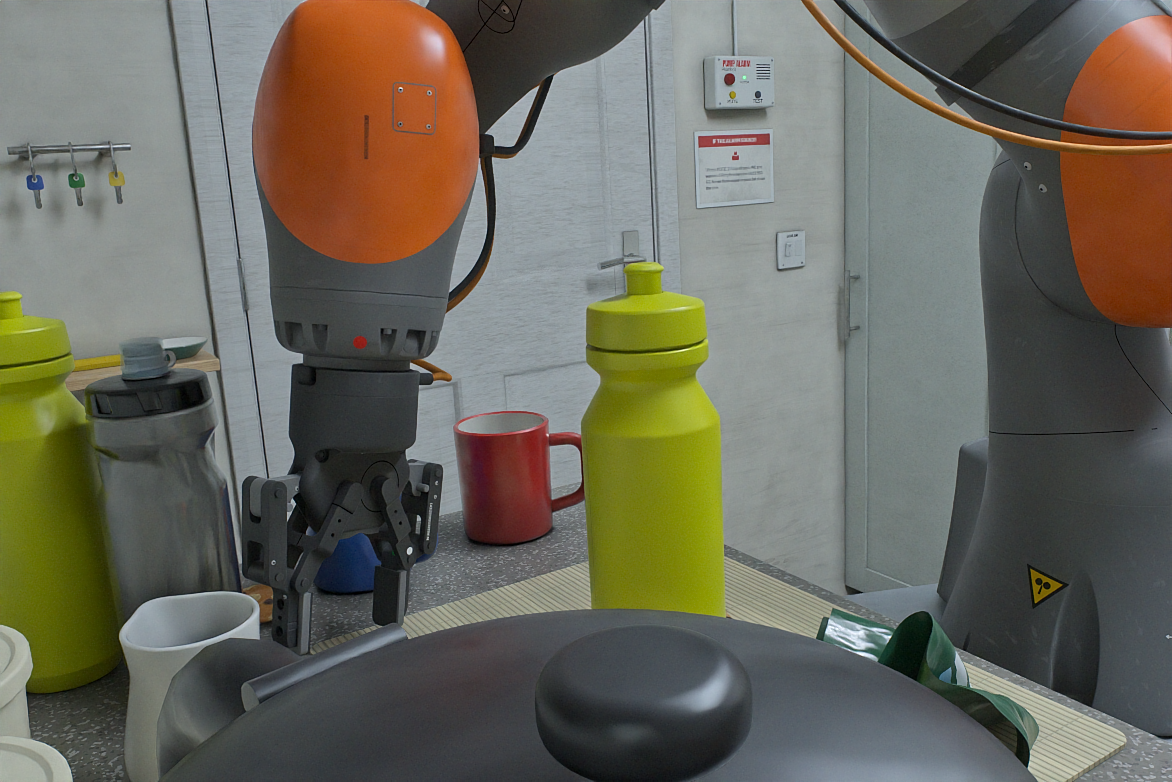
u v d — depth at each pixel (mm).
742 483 2409
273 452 1794
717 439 508
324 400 555
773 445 2444
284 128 522
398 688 145
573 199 2047
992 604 756
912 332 2336
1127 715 686
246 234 1712
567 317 2078
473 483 801
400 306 548
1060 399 726
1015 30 615
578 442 823
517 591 711
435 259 560
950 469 2304
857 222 2418
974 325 2185
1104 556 696
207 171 1648
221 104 1659
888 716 132
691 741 98
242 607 486
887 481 2478
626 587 507
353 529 586
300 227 533
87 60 1545
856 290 2455
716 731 99
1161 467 682
